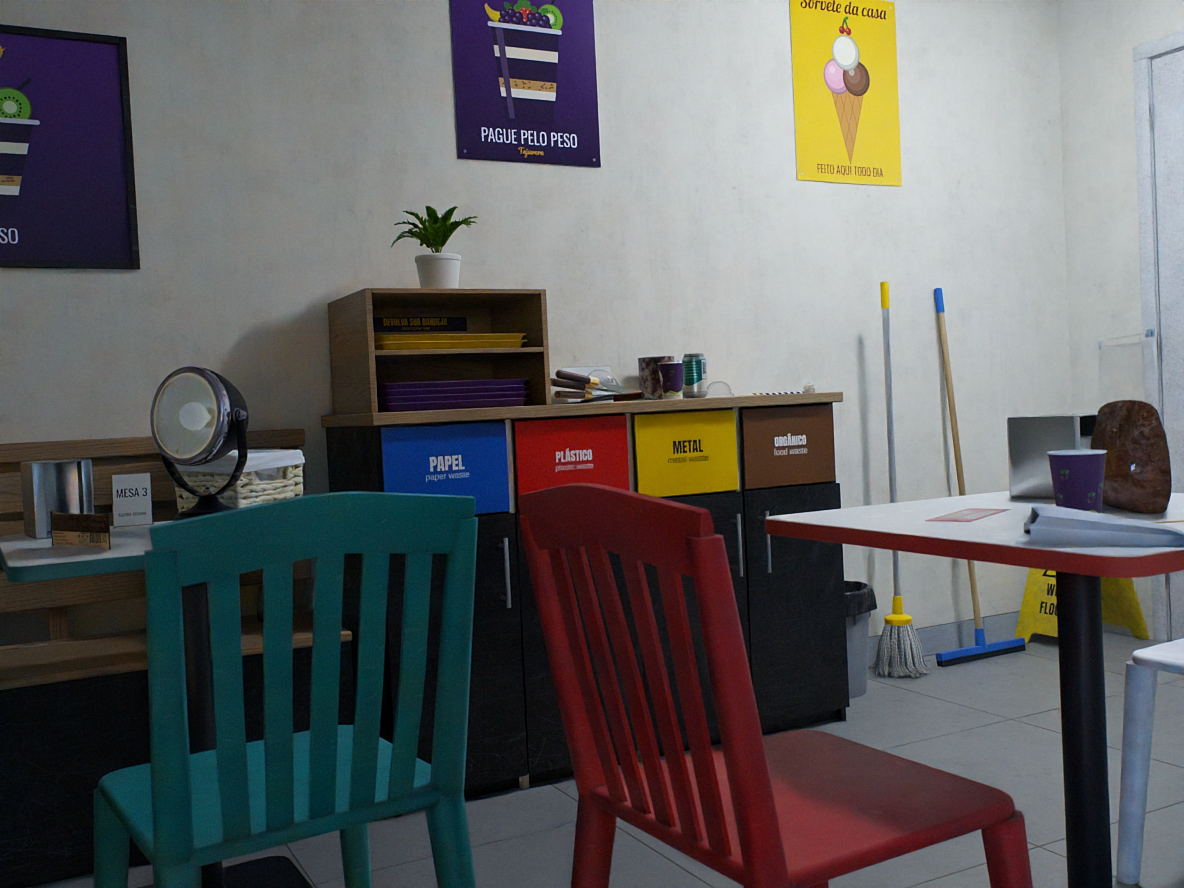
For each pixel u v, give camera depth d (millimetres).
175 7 2844
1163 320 3990
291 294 2977
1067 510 1410
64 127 2723
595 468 2870
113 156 2774
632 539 1244
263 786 1579
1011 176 4201
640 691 1330
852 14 3845
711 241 3587
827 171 3796
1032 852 2274
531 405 2992
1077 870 1741
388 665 2625
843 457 3835
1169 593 4031
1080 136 4249
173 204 2842
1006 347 4190
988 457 4148
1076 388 4324
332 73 3027
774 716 3124
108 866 1651
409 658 1470
